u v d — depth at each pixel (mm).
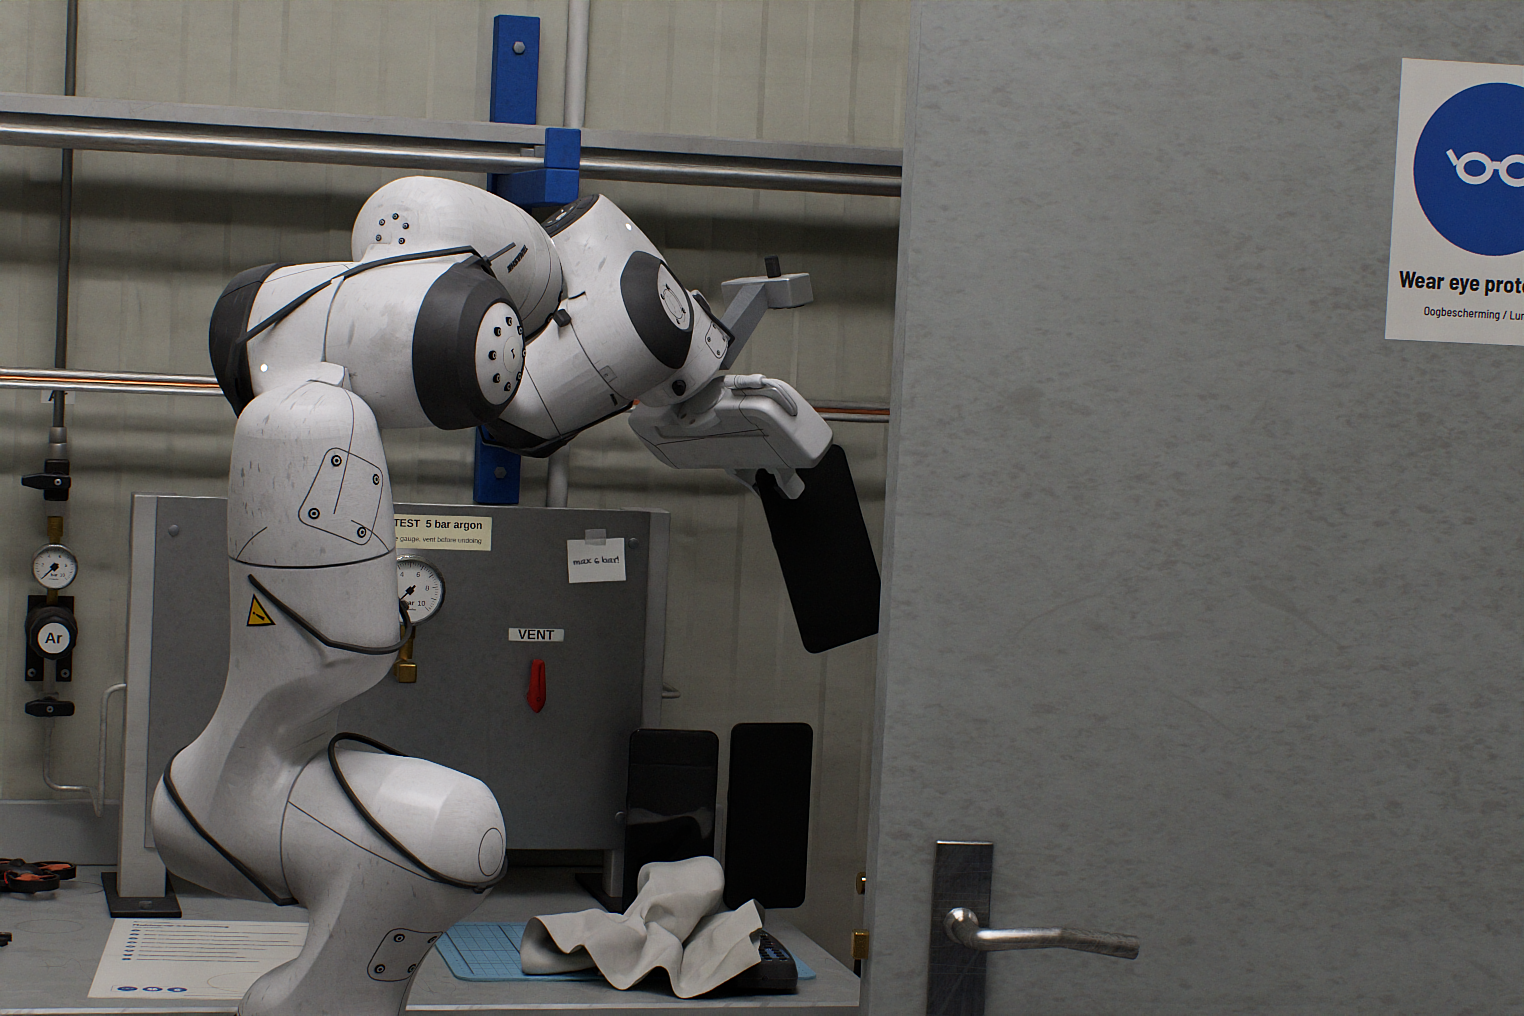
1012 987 2266
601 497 3062
